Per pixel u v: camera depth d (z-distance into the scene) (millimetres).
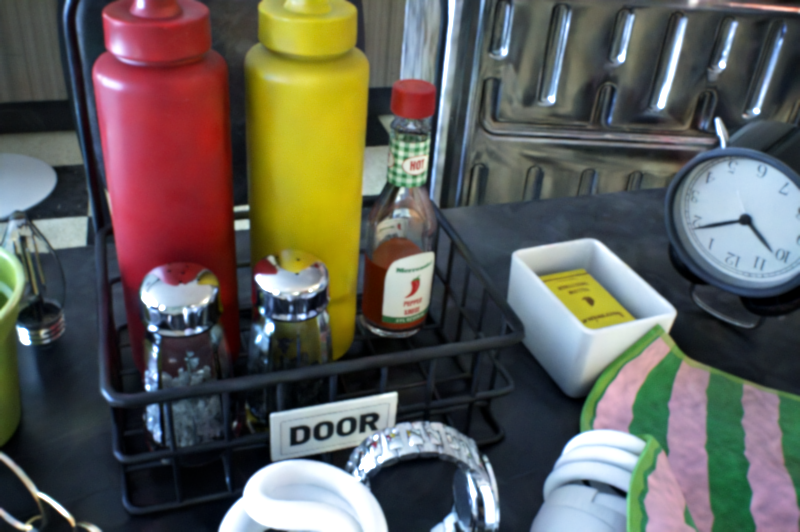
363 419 369
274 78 354
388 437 311
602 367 445
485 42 947
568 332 440
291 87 354
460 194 1061
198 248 381
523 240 602
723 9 941
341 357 471
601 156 1042
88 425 408
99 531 298
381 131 2570
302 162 374
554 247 498
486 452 416
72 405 419
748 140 455
